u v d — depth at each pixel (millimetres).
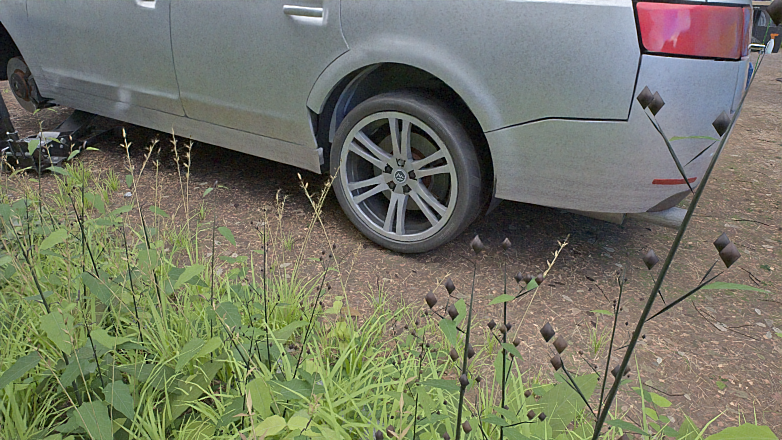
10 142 2713
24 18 2808
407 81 2168
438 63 1671
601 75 1495
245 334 874
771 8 258
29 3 2751
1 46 3439
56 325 895
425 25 1676
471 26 1610
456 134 1751
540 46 1536
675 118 1509
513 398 1160
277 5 1948
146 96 2527
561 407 1202
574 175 1649
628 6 1442
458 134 1756
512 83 1597
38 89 3191
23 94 3259
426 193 1916
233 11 2059
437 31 1661
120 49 2477
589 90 1517
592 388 1230
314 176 2825
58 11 2637
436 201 1903
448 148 1777
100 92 2728
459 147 1748
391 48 1737
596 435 402
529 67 1562
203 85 2280
